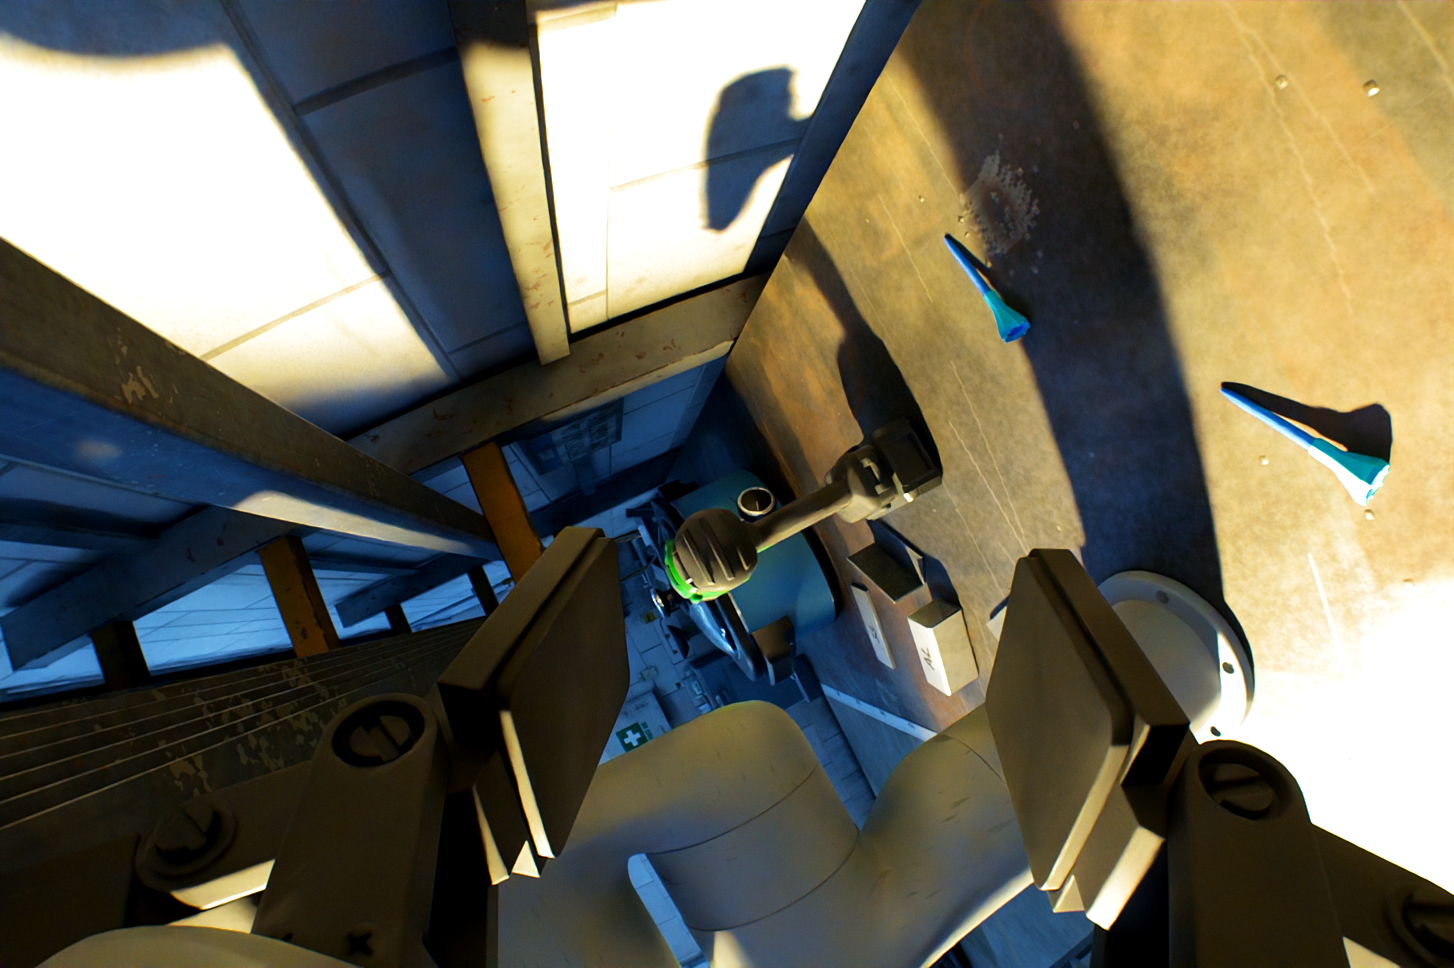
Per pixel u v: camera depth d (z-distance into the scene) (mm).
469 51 277
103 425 127
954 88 305
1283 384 211
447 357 673
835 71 485
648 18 343
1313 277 182
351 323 503
